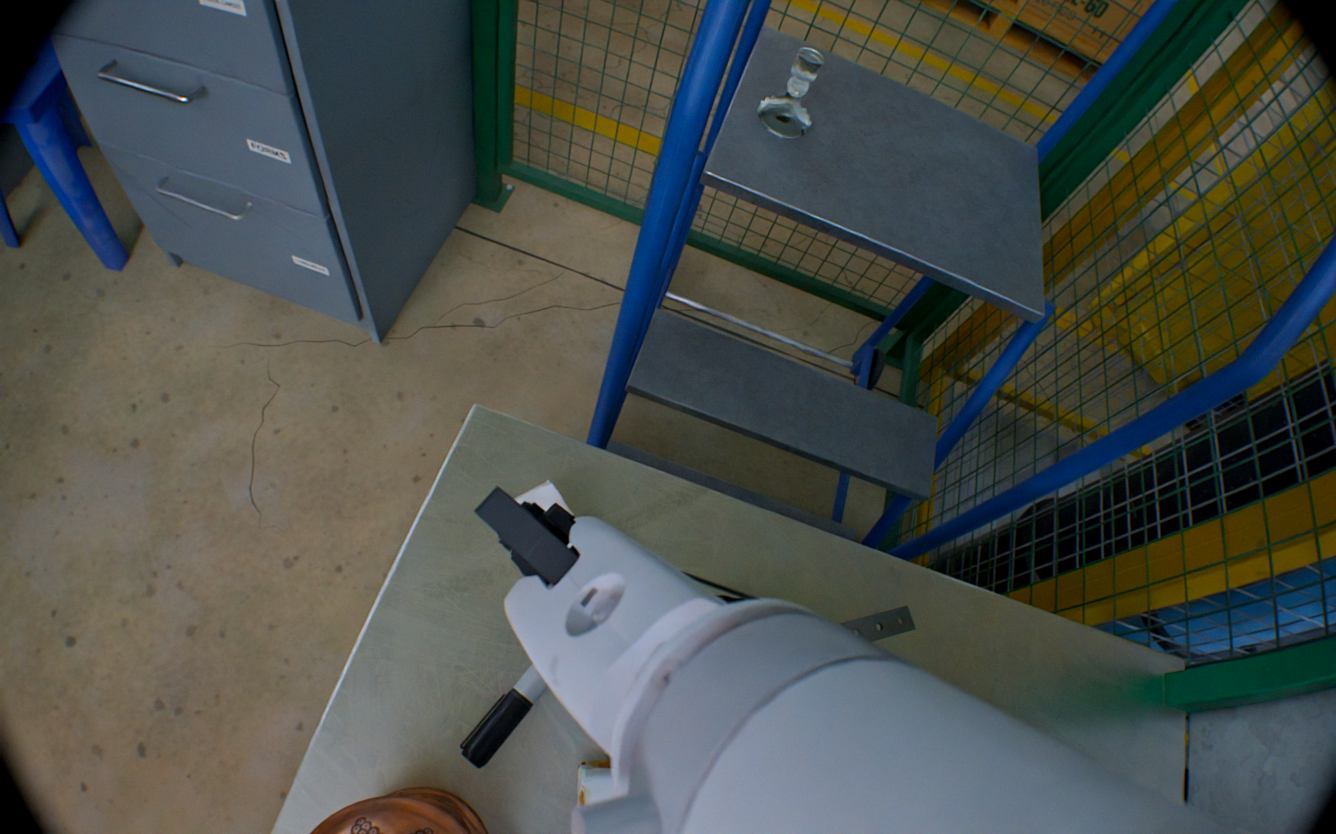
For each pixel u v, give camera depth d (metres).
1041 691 0.500
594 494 0.485
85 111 0.945
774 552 0.499
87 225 1.217
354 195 1.069
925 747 0.097
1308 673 0.401
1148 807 0.077
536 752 0.403
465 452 0.476
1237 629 1.038
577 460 0.493
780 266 1.606
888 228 0.834
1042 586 0.963
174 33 0.767
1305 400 0.706
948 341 1.594
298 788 0.362
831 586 0.498
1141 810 0.076
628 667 0.157
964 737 0.098
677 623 0.161
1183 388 1.908
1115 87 0.990
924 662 0.489
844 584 0.501
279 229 1.106
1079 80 2.716
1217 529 0.692
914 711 0.108
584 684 0.158
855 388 1.029
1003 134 1.003
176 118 0.916
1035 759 0.091
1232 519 0.675
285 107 0.847
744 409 0.964
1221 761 0.470
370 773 0.376
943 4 2.669
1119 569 0.823
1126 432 0.621
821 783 0.099
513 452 0.484
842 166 0.866
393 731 0.389
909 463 0.992
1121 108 1.003
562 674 0.168
